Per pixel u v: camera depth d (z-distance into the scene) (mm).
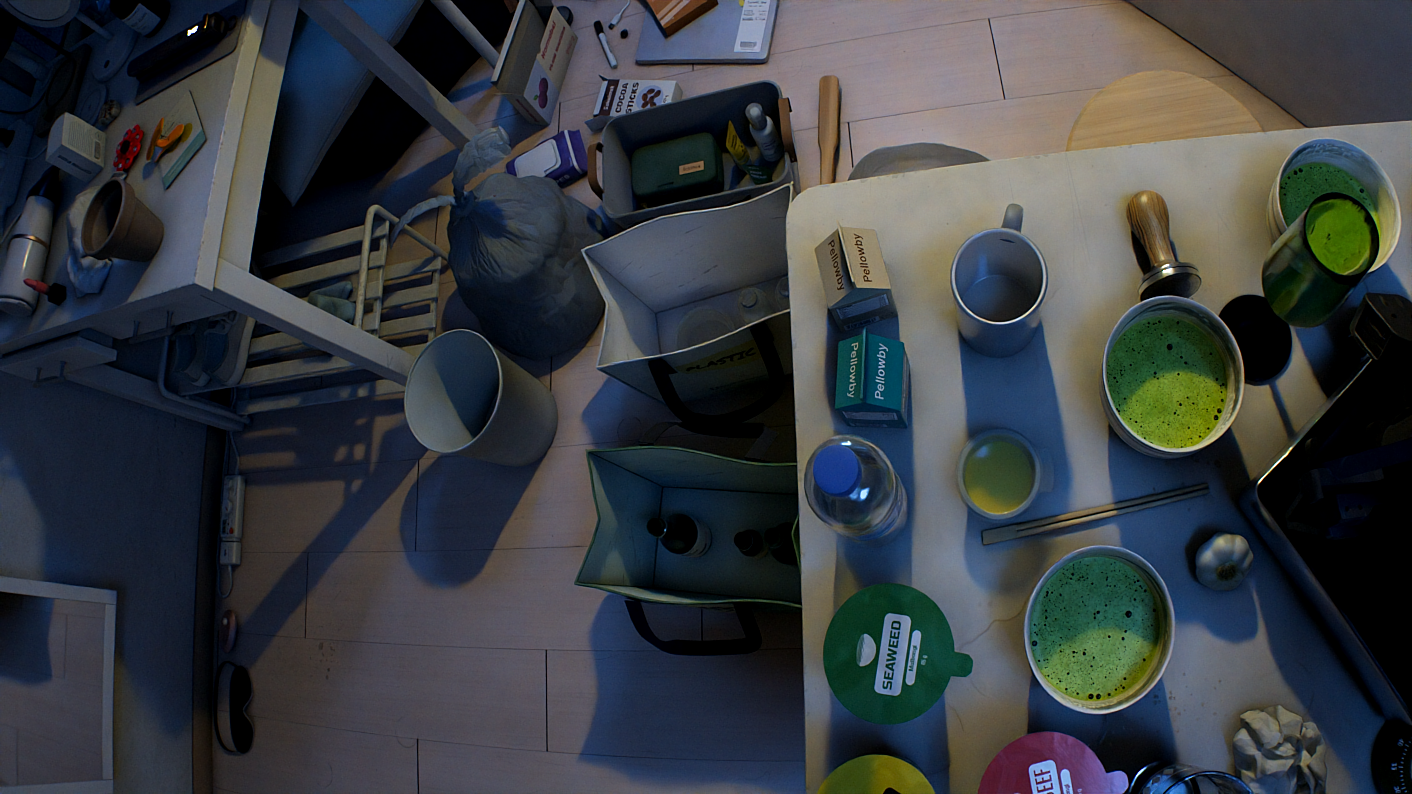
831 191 824
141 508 1735
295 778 1720
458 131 1814
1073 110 1483
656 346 1644
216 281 1130
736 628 1484
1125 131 1002
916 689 600
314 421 1909
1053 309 729
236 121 1162
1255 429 645
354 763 1677
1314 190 627
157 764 1662
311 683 1757
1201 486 649
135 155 1200
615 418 1651
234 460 1978
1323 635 588
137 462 1737
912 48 1619
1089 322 715
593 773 1507
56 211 1283
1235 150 698
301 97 1681
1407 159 634
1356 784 548
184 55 1209
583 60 1879
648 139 1698
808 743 716
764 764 1413
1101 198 734
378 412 1848
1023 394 722
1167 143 722
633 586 1471
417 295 1813
